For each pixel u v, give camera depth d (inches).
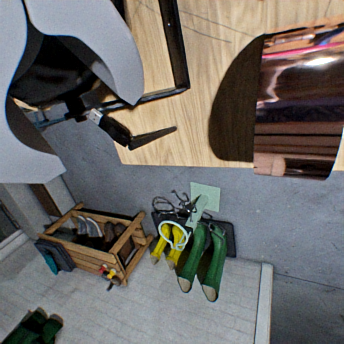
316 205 42.94
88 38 3.04
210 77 8.92
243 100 8.83
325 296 54.23
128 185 65.04
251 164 10.14
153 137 9.24
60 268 67.27
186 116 10.30
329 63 4.96
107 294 59.31
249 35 7.63
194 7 7.90
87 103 55.07
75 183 77.32
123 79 4.27
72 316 55.86
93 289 61.64
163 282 58.93
